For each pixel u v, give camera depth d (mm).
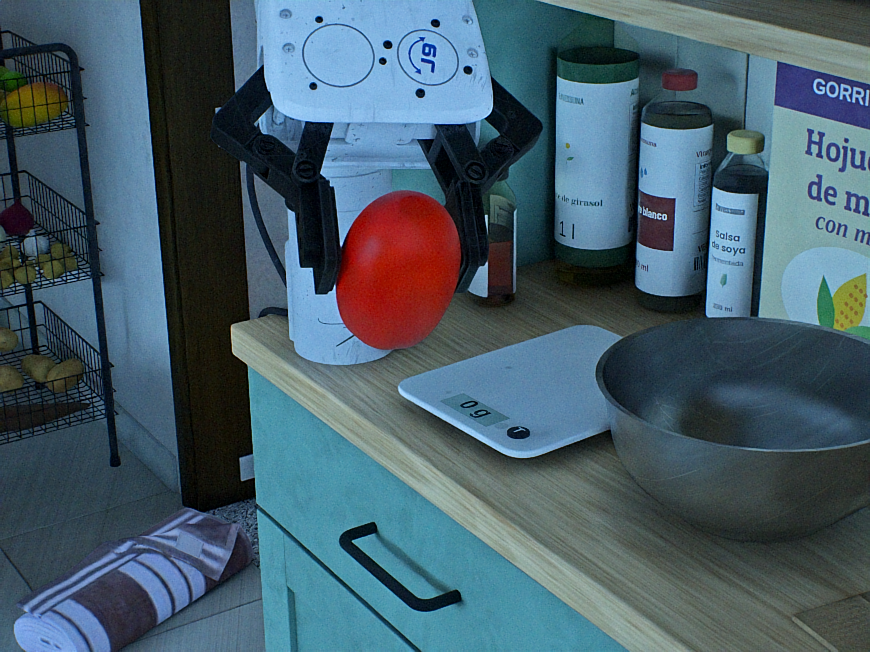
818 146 1245
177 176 2702
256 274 3039
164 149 2680
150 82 2656
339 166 700
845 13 1004
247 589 2698
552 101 1540
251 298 3050
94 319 3248
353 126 678
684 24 1040
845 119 1216
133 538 2643
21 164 3453
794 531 1033
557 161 1503
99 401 3187
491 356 1326
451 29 690
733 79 1421
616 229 1503
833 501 1005
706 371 1183
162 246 2776
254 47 2882
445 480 1160
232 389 2902
